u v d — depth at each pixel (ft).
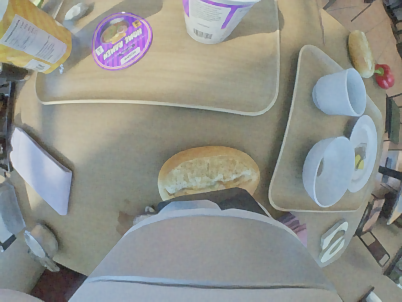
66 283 1.289
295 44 0.643
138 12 0.512
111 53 0.539
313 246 0.967
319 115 0.724
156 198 0.708
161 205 0.286
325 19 0.621
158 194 0.706
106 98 0.551
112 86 0.574
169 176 0.548
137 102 0.563
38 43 0.238
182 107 0.646
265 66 0.636
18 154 0.498
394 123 2.063
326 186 0.733
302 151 0.748
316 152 0.594
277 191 0.771
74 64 0.518
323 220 0.914
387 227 3.683
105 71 0.555
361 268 2.116
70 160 0.616
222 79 0.630
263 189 0.772
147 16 0.525
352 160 0.610
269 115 0.700
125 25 0.515
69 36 0.396
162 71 0.592
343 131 0.772
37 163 0.535
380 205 2.561
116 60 0.548
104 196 0.674
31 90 0.495
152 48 0.565
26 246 1.045
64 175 0.575
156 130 0.651
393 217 1.598
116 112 0.612
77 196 0.654
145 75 0.586
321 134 0.748
